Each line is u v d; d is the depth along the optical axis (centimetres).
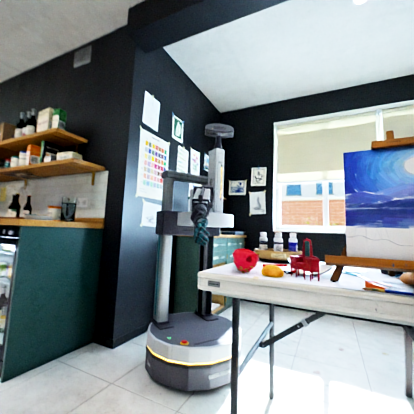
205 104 327.2
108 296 187.9
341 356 181.4
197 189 162.2
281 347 192.3
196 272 241.9
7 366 138.4
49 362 158.7
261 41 232.0
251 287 77.1
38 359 153.1
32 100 274.0
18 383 136.7
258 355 178.3
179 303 246.0
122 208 192.7
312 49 239.7
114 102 212.3
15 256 147.7
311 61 256.2
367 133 292.7
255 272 90.6
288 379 150.3
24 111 278.8
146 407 121.8
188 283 244.3
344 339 211.7
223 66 268.7
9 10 208.3
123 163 198.4
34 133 210.1
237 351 83.1
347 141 301.1
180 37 200.2
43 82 268.4
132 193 202.0
